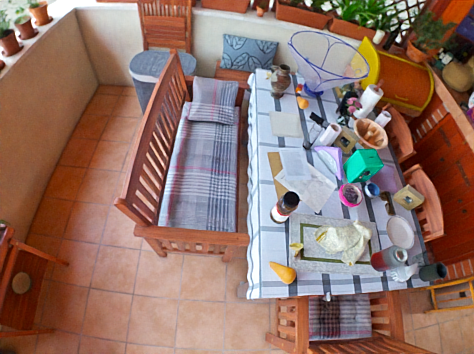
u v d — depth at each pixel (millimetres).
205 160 1519
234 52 1996
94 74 2262
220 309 1481
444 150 1742
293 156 1260
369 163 1103
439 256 1665
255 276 1004
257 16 1856
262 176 1164
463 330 1556
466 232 1449
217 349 1341
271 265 917
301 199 1127
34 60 1349
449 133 1693
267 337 1382
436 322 1586
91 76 2209
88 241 1555
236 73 2123
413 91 1802
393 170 1326
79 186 1760
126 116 2220
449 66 1678
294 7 1799
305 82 1575
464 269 1391
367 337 1051
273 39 2001
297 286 910
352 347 930
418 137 2038
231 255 1443
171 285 1512
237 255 1700
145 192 1095
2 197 1218
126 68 2255
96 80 2329
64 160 1854
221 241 1108
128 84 2438
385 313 1104
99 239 1579
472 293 1275
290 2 1760
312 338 1051
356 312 1141
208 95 1631
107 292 1405
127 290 1439
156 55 1864
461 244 1476
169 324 1377
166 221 1285
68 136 1967
